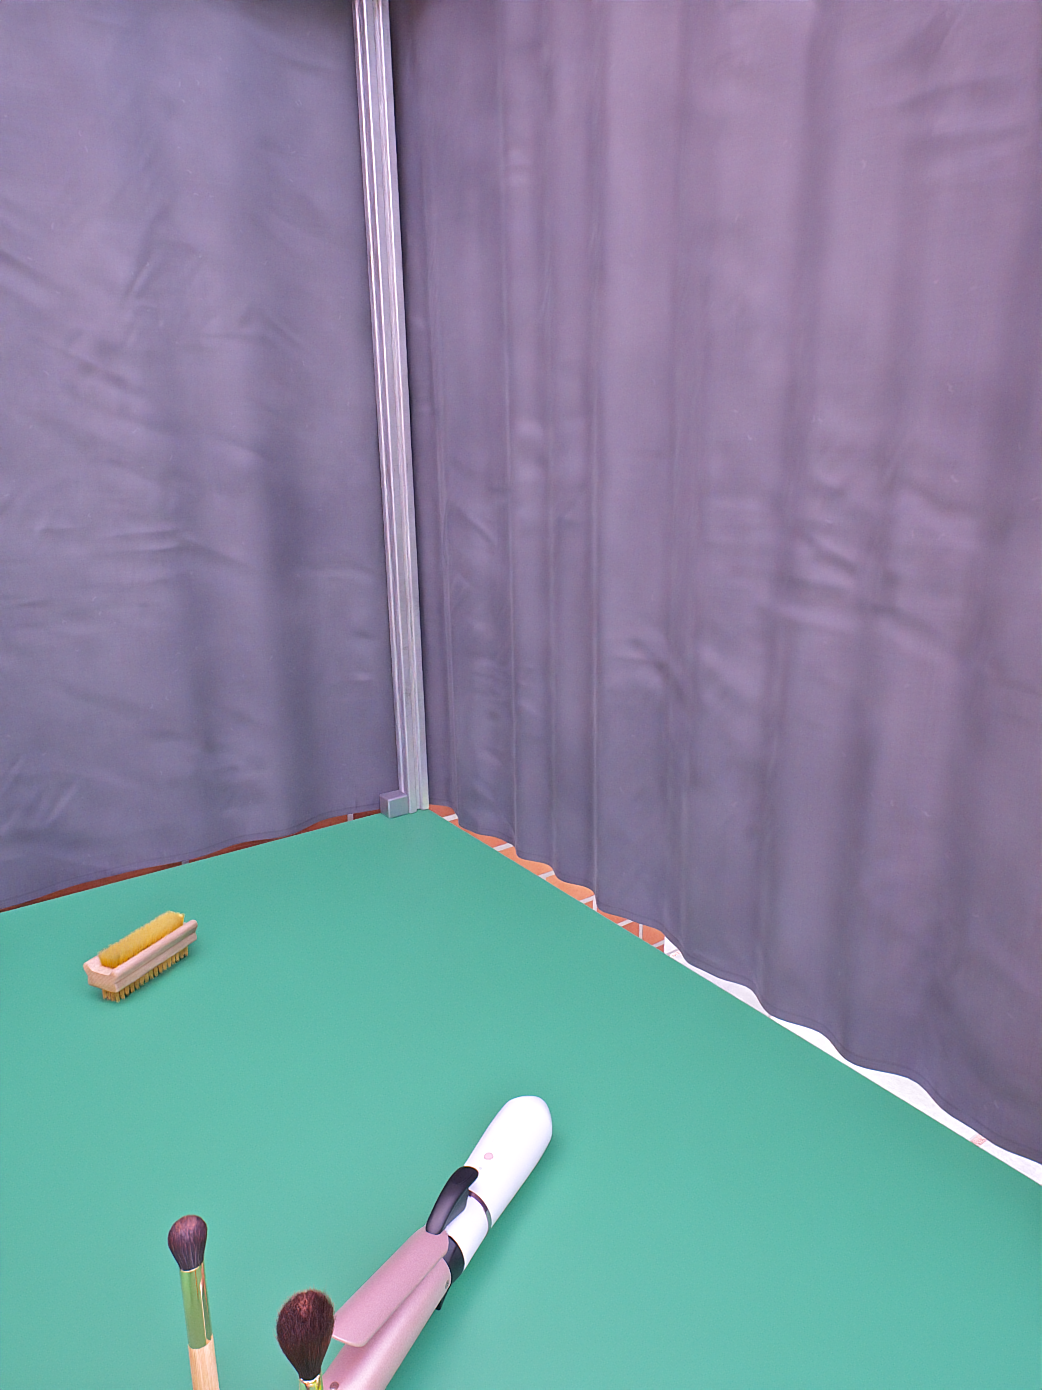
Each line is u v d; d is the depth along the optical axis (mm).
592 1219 565
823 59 599
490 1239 552
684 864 830
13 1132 650
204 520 1021
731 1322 498
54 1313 513
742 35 640
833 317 617
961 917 616
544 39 813
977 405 561
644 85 731
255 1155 622
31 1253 551
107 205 900
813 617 668
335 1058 719
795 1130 635
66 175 882
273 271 1011
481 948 874
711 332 699
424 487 1125
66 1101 679
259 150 977
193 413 991
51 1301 520
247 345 1003
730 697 749
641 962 845
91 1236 562
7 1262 546
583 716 941
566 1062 709
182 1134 643
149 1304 516
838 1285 519
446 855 1078
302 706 1134
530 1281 524
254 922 932
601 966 840
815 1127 638
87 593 969
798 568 670
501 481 994
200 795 1074
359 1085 688
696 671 770
